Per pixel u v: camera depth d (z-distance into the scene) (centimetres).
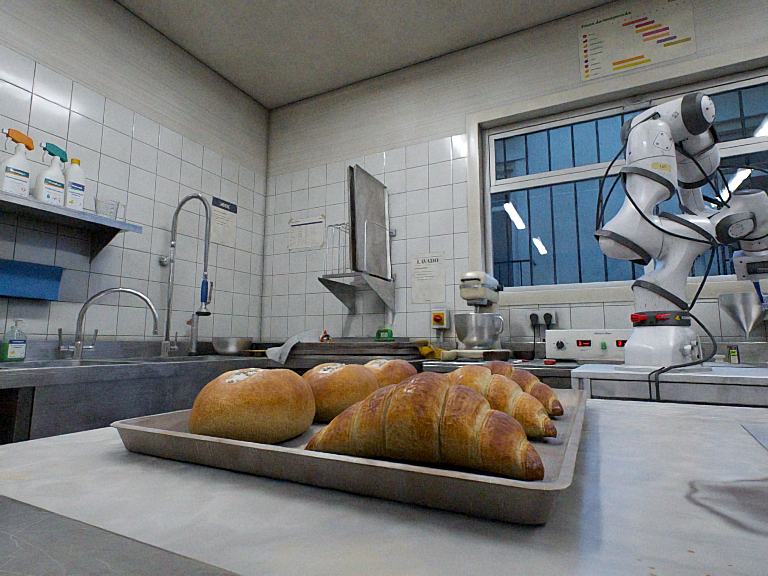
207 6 224.6
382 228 258.9
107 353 205.8
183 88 256.0
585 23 225.5
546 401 42.2
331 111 297.1
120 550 11.0
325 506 19.8
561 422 40.2
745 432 36.6
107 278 209.5
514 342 220.6
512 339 224.0
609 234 107.0
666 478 24.0
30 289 174.9
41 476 24.1
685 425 39.7
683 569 14.3
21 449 30.1
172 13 229.4
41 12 190.3
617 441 33.1
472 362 170.8
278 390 31.2
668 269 102.3
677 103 108.0
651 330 99.9
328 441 26.7
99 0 213.7
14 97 179.3
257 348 269.0
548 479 23.3
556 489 16.7
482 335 184.4
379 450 25.6
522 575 13.9
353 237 233.9
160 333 233.4
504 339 225.8
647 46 210.7
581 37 225.6
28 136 183.1
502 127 248.3
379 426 25.6
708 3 201.2
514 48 242.0
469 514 18.8
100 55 212.7
